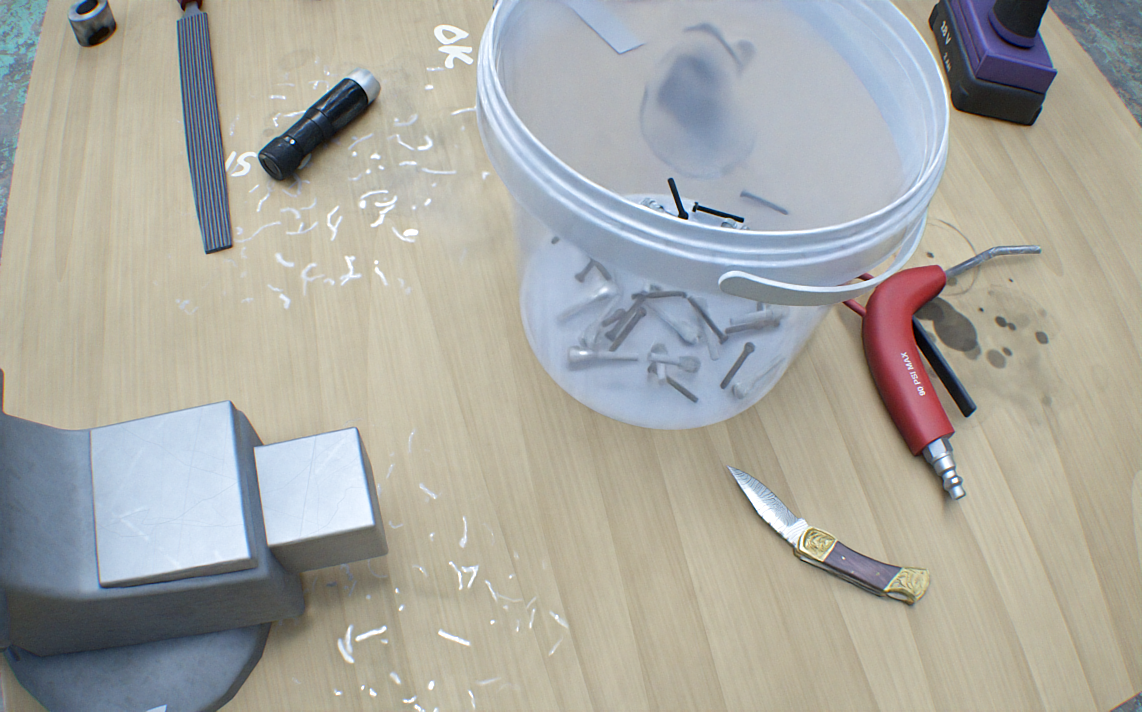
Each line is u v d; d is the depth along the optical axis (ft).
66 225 1.756
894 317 1.663
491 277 1.745
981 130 2.058
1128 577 1.491
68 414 1.539
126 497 1.097
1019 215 1.927
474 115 1.957
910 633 1.435
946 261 1.840
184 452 1.136
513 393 1.624
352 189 1.836
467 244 1.781
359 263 1.744
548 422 1.600
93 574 1.051
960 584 1.482
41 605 1.013
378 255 1.756
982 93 2.006
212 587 1.095
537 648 1.399
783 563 1.492
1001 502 1.565
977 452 1.616
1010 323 1.771
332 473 1.224
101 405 1.554
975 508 1.557
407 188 1.844
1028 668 1.402
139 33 2.071
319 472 1.223
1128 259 1.893
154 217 1.776
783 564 1.491
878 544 1.516
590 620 1.427
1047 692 1.378
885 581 1.442
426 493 1.519
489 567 1.462
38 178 1.819
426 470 1.540
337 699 1.332
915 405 1.572
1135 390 1.708
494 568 1.462
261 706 1.314
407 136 1.916
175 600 1.107
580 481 1.548
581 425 1.601
